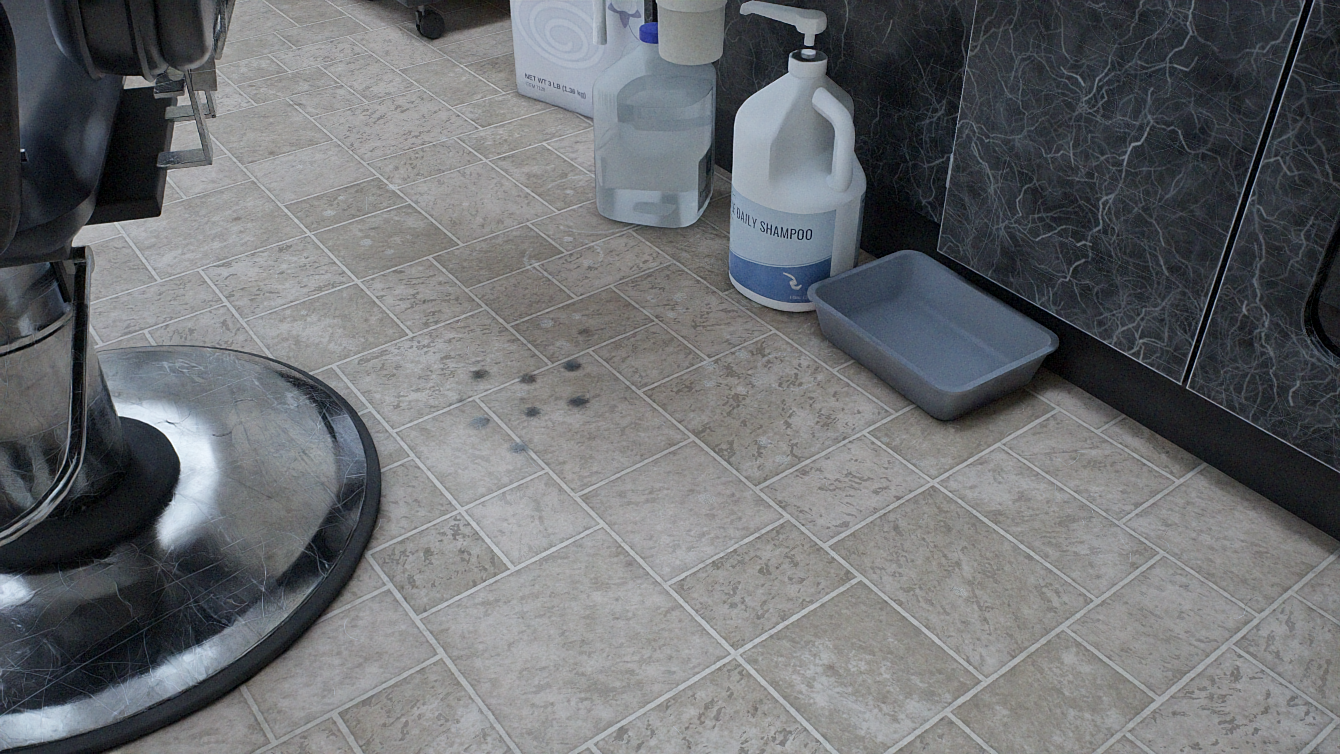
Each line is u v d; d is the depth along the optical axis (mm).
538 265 1542
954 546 1131
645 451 1242
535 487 1195
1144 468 1224
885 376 1328
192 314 1446
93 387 1042
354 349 1388
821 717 971
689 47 1320
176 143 1830
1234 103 1010
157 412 1216
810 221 1372
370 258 1555
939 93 1352
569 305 1466
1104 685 998
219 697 983
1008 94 1202
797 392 1325
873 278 1438
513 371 1354
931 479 1208
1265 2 957
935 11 1313
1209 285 1094
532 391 1324
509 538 1137
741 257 1449
